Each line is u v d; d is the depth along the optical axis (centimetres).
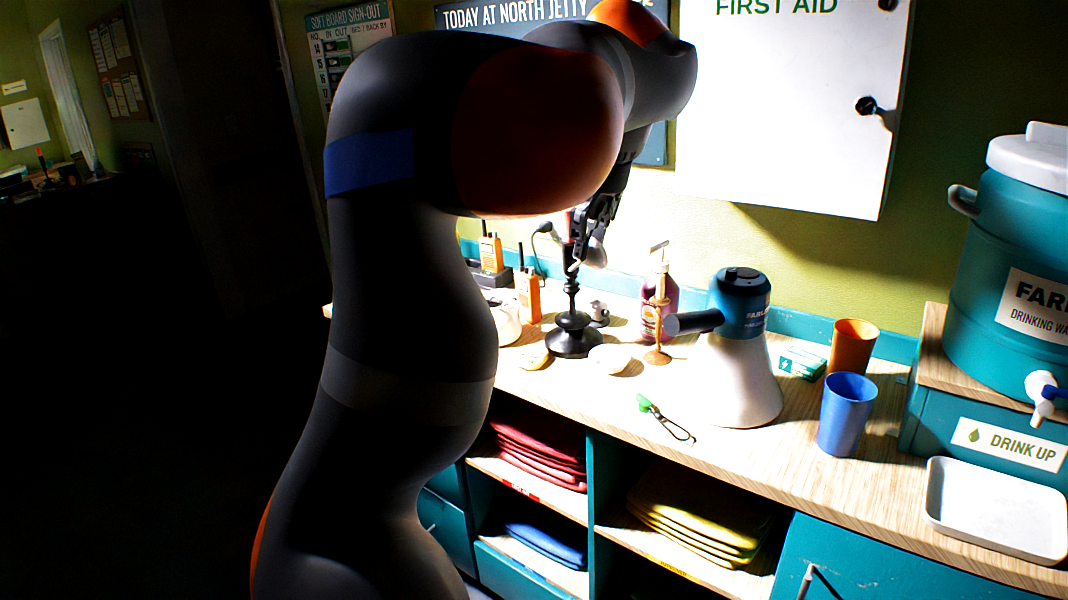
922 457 78.2
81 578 166.5
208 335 328.1
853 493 74.1
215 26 296.0
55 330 351.4
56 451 230.5
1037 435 66.0
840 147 82.0
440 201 38.3
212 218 321.3
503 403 142.0
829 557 76.0
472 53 34.4
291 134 351.9
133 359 306.6
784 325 113.1
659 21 66.9
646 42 64.4
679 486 109.0
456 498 140.6
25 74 452.0
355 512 43.4
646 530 109.3
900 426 82.7
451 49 35.0
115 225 376.4
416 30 146.3
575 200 37.7
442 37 36.2
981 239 66.9
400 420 36.7
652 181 121.2
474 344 38.5
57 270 350.1
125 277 389.8
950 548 63.4
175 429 243.3
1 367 307.1
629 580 129.4
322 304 356.6
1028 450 67.4
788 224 106.4
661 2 102.4
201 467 218.9
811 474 78.4
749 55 85.0
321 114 189.0
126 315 365.0
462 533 146.8
